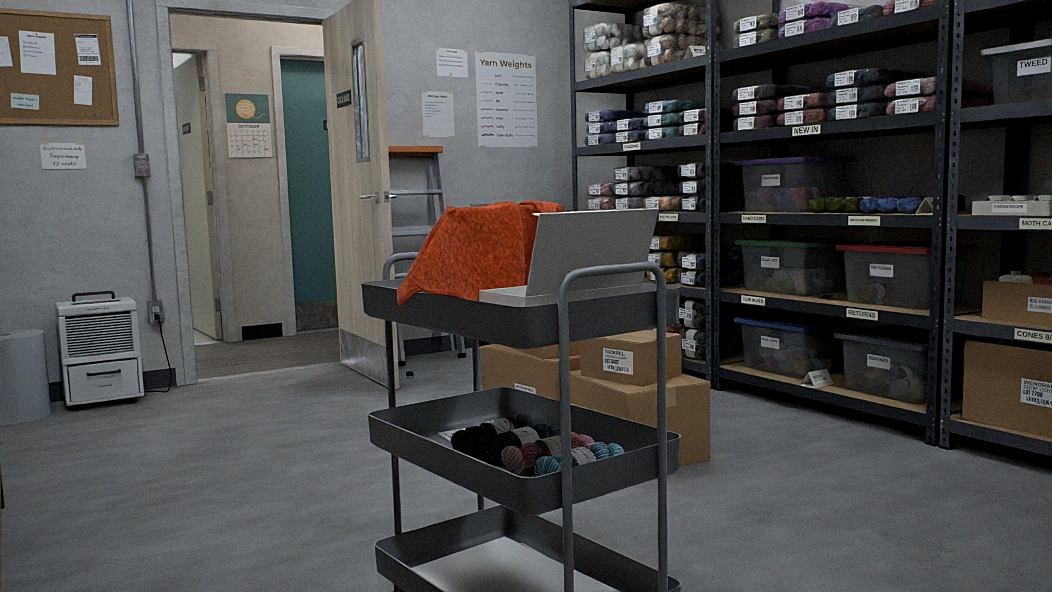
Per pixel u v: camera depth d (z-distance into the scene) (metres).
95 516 2.814
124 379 4.327
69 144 4.389
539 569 1.979
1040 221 2.897
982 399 3.168
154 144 4.596
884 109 3.524
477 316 1.571
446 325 1.662
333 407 4.181
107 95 4.453
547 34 5.768
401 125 5.300
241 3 4.741
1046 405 2.971
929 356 3.292
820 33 3.593
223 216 6.067
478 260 1.774
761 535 2.515
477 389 2.179
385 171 4.348
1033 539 2.435
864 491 2.849
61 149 4.373
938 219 3.211
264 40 6.113
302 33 6.244
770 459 3.208
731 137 4.079
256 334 6.272
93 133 4.444
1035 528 2.511
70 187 4.413
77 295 4.344
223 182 6.046
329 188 6.528
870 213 3.552
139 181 4.576
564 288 1.487
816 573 2.260
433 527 2.127
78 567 2.423
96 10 4.399
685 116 4.376
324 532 2.627
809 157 3.818
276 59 6.153
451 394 4.384
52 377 4.452
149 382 4.691
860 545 2.427
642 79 4.985
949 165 3.155
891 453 3.239
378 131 4.321
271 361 5.403
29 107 4.277
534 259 1.519
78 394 4.227
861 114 3.504
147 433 3.804
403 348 5.164
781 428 3.611
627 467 1.642
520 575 1.951
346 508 2.824
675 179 4.996
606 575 1.965
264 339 6.253
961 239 3.637
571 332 1.530
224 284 6.116
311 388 4.609
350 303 4.964
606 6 5.242
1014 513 2.627
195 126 6.189
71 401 4.215
